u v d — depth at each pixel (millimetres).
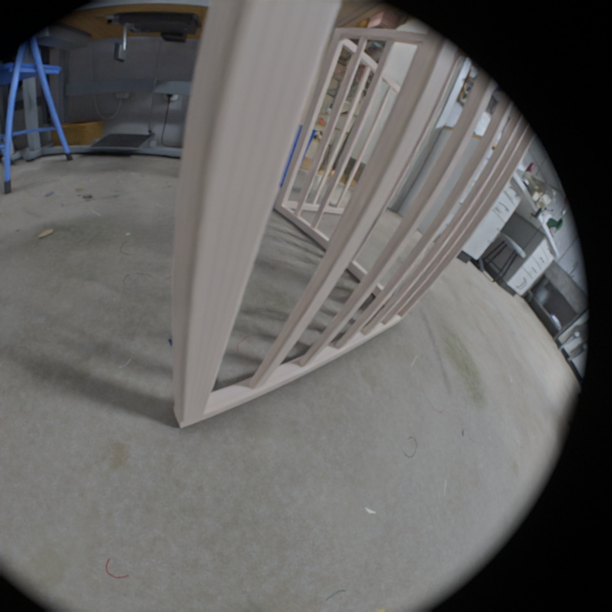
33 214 428
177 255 77
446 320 539
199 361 121
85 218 450
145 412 226
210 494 186
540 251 1055
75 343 254
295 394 283
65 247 369
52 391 207
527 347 728
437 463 240
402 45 945
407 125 61
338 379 313
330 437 251
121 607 90
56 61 634
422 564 137
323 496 200
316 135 2404
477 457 250
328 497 200
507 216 916
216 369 140
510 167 159
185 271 73
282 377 265
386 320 381
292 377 273
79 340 259
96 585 98
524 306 1723
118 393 231
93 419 204
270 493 196
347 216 103
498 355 520
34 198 486
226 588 124
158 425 220
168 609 99
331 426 261
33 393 197
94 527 135
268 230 581
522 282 1382
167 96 945
